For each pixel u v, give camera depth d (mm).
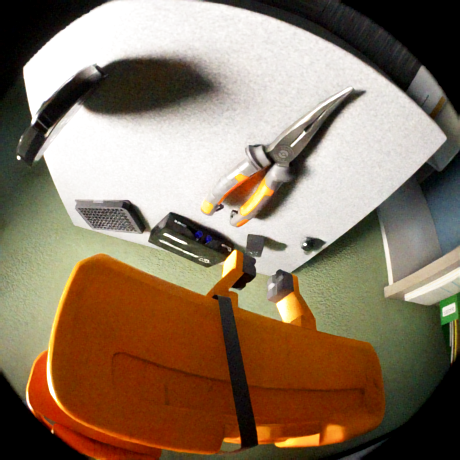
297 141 210
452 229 778
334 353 117
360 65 133
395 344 545
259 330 106
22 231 422
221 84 181
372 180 245
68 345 62
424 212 929
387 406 436
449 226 803
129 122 227
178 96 197
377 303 596
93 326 72
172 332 87
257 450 341
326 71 149
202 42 144
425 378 505
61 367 55
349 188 267
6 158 484
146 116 220
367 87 149
